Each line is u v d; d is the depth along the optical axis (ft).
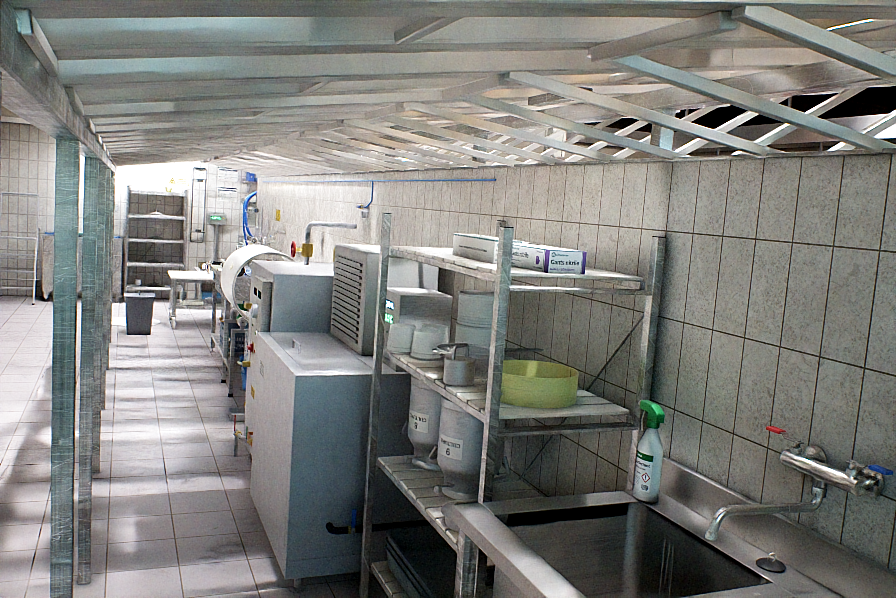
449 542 8.097
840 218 5.729
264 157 19.283
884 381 5.360
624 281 7.841
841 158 5.731
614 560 7.164
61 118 4.096
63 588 6.395
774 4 3.421
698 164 7.179
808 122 5.110
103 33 3.349
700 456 7.059
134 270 37.974
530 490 9.530
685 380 7.276
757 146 6.337
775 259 6.300
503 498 9.201
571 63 5.606
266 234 28.765
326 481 10.868
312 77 4.960
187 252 38.779
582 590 7.074
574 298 9.101
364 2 2.791
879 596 5.259
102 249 14.494
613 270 8.390
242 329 21.099
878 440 5.391
